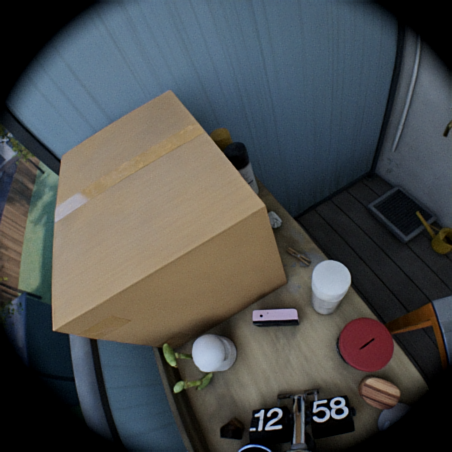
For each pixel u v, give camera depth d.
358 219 1.518
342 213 1.574
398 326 0.731
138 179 0.396
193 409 0.479
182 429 0.405
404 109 1.126
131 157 0.442
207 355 0.435
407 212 1.423
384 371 0.423
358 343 0.381
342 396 0.383
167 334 0.464
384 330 0.379
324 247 1.481
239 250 0.346
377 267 1.320
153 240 0.311
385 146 1.443
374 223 1.471
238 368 0.506
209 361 0.433
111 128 0.547
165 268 0.291
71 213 0.402
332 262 0.391
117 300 0.293
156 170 0.395
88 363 0.362
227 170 0.347
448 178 1.117
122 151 0.466
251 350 0.521
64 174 0.493
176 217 0.323
